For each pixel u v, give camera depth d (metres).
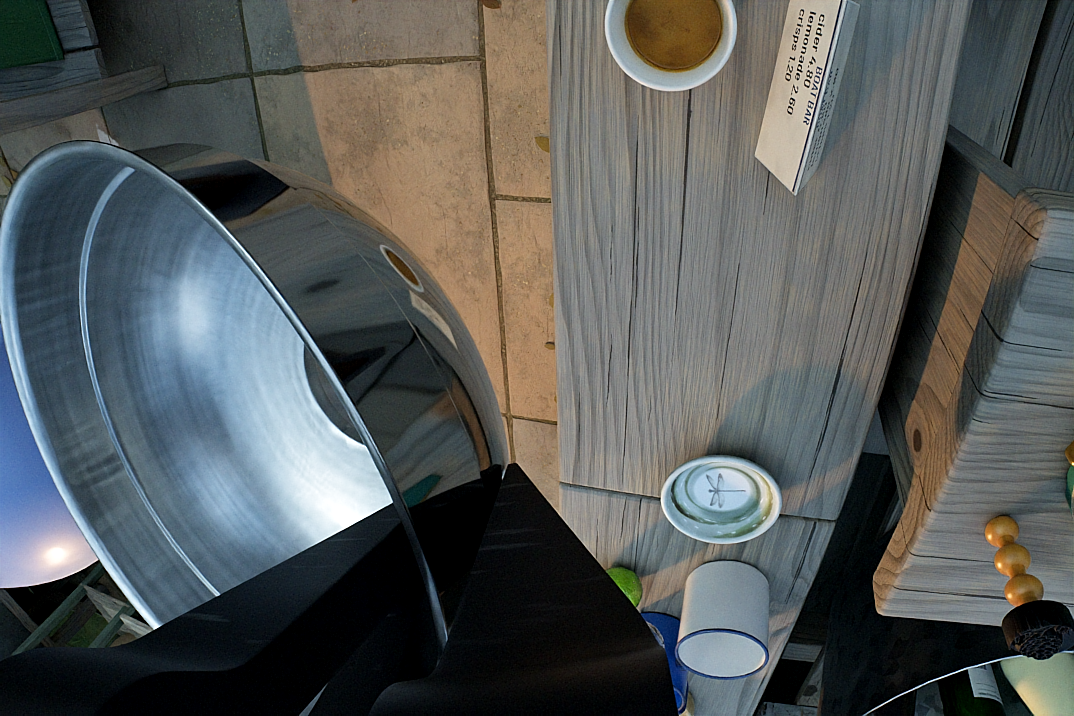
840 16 0.249
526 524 0.077
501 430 0.106
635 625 0.050
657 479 0.508
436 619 0.077
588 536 0.567
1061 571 0.304
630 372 0.459
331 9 1.193
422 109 1.271
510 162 1.287
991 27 0.397
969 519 0.303
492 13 1.127
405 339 0.083
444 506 0.081
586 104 0.364
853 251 0.366
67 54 1.179
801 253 0.377
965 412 0.279
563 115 0.372
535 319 1.481
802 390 0.429
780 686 1.163
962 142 0.385
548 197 1.310
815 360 0.413
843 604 0.701
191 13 1.266
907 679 0.490
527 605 0.057
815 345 0.408
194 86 1.372
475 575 0.066
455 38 1.171
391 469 0.074
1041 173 0.441
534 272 1.415
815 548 0.505
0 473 0.718
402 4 1.156
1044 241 0.220
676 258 0.403
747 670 0.504
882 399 0.502
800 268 0.382
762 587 0.519
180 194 0.070
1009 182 0.305
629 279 0.420
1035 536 0.296
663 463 0.498
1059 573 0.305
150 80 1.325
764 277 0.393
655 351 0.444
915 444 0.406
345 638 0.069
